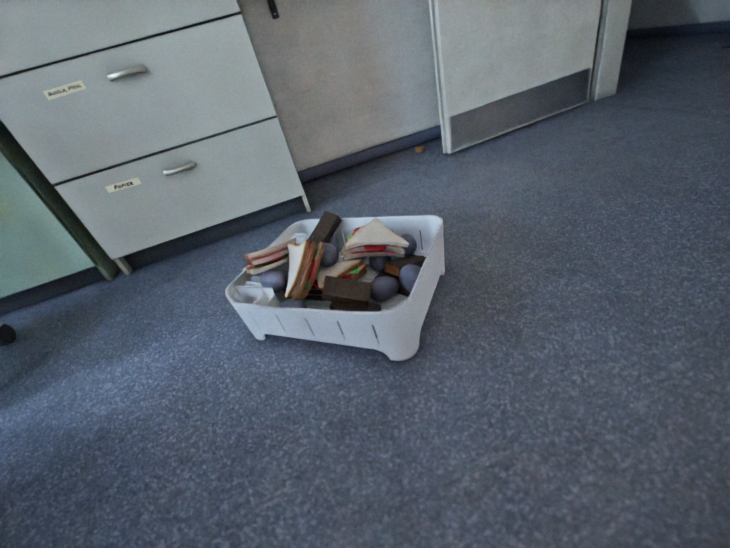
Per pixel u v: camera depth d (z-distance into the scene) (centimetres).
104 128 113.1
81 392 89.0
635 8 283.8
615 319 69.1
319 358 79.2
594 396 57.7
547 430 55.1
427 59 172.9
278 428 66.9
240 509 56.3
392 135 187.2
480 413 59.9
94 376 93.1
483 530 46.7
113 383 88.9
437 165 159.9
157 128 117.3
